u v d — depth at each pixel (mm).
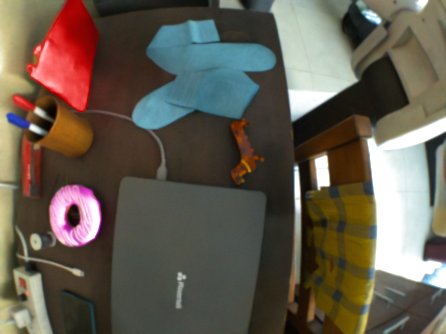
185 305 256
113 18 368
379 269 878
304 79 1163
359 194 209
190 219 276
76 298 264
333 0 1351
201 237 272
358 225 206
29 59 310
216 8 368
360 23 979
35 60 182
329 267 263
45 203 299
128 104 327
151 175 307
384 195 1039
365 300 173
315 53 1205
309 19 1271
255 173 307
